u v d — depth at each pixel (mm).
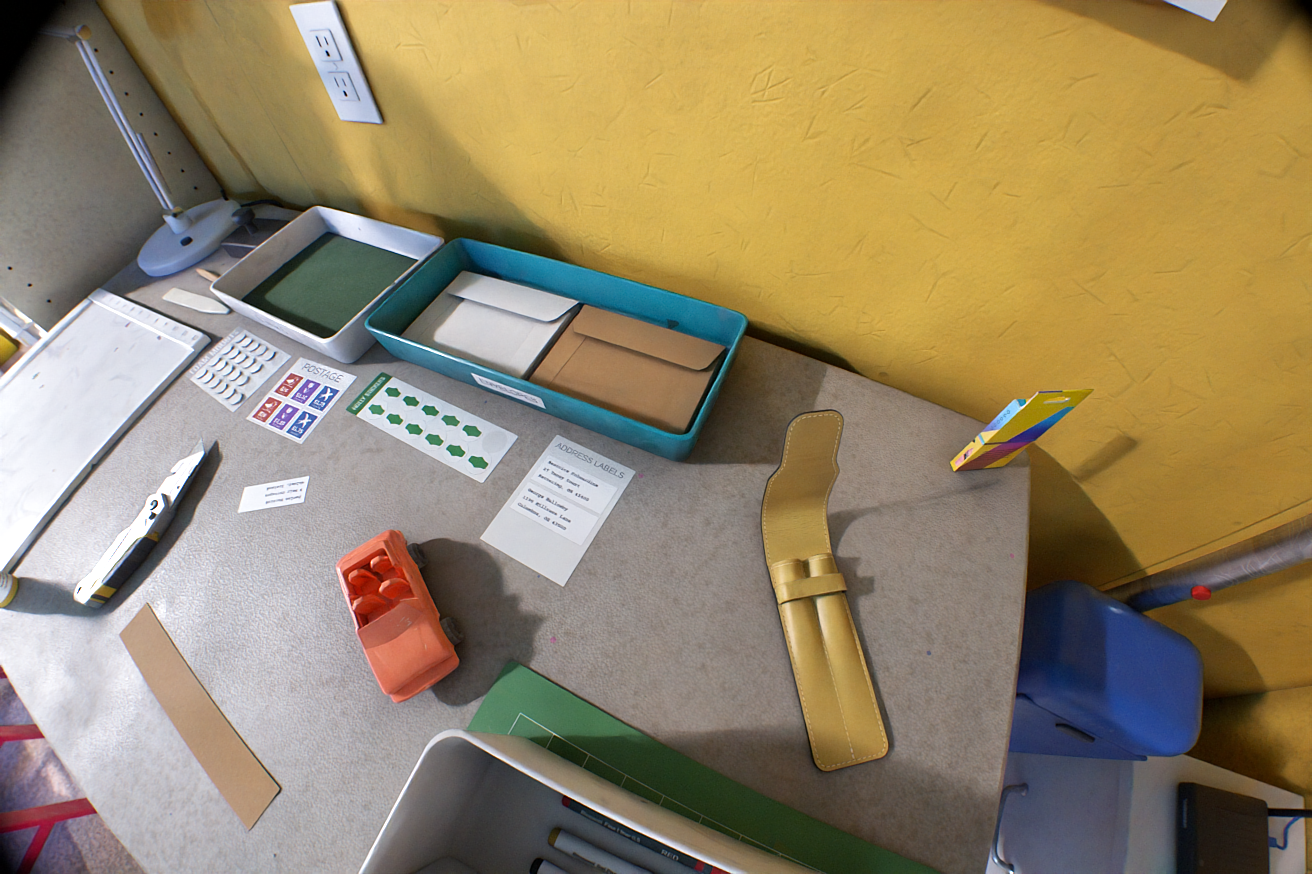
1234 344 244
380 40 322
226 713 251
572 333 401
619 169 357
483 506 334
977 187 258
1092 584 531
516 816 232
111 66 402
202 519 320
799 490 302
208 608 285
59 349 414
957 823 236
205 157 560
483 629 290
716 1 231
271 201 566
